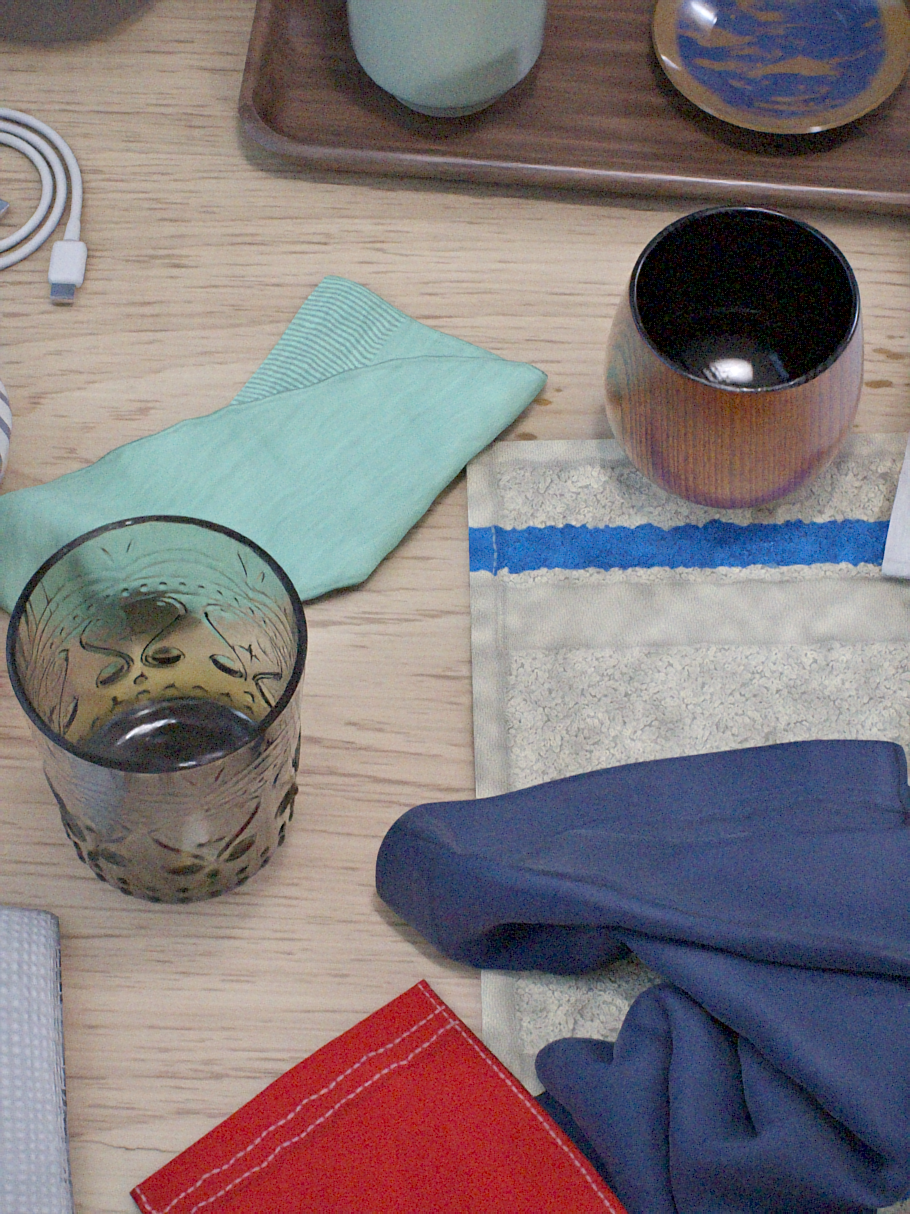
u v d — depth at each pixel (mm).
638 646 807
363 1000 756
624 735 792
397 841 751
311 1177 729
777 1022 713
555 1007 750
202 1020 753
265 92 903
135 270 881
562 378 859
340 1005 755
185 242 886
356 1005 755
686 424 777
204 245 885
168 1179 728
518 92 910
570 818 777
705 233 801
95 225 890
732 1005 717
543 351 864
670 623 810
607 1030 747
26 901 771
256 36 906
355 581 815
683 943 727
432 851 740
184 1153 732
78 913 769
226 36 929
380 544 817
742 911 734
